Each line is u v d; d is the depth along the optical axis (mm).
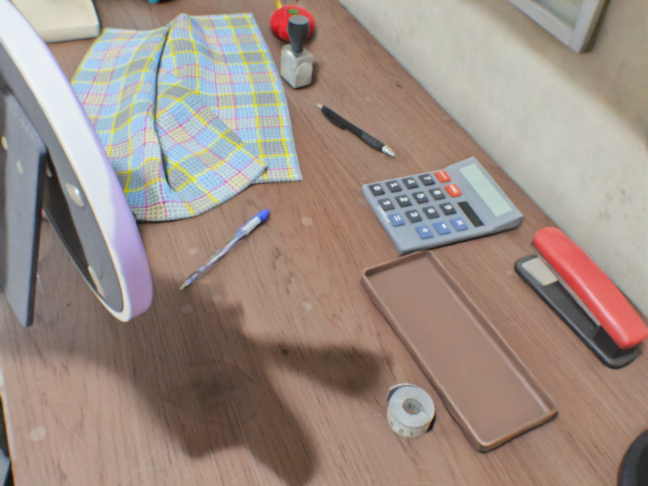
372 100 902
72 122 218
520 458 546
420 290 663
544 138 744
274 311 633
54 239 676
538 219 757
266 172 772
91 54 923
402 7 943
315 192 759
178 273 657
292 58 874
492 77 800
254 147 805
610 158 663
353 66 961
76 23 979
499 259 706
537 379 602
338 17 1064
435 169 807
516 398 582
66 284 636
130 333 602
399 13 954
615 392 599
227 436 539
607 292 613
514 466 540
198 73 886
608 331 603
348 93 910
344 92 911
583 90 673
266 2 1080
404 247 690
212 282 652
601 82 649
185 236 694
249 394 568
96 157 221
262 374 583
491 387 588
